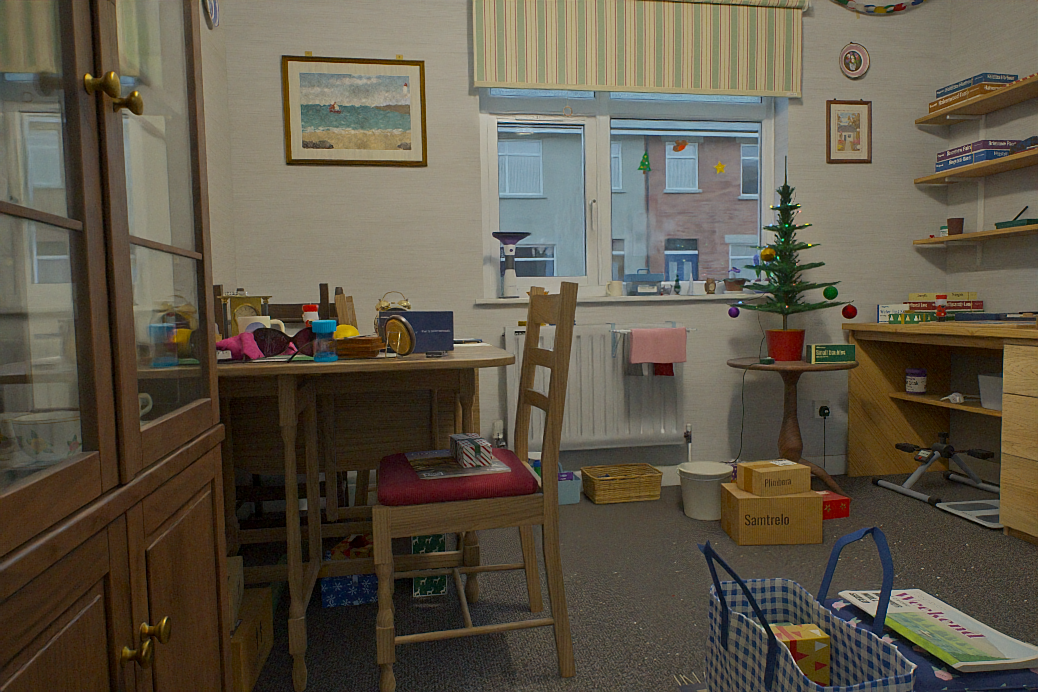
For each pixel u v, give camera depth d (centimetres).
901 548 239.6
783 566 225.6
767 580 141.0
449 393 241.9
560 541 253.8
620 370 310.1
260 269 292.4
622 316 320.1
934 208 343.4
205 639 111.0
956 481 325.0
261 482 292.0
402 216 300.8
